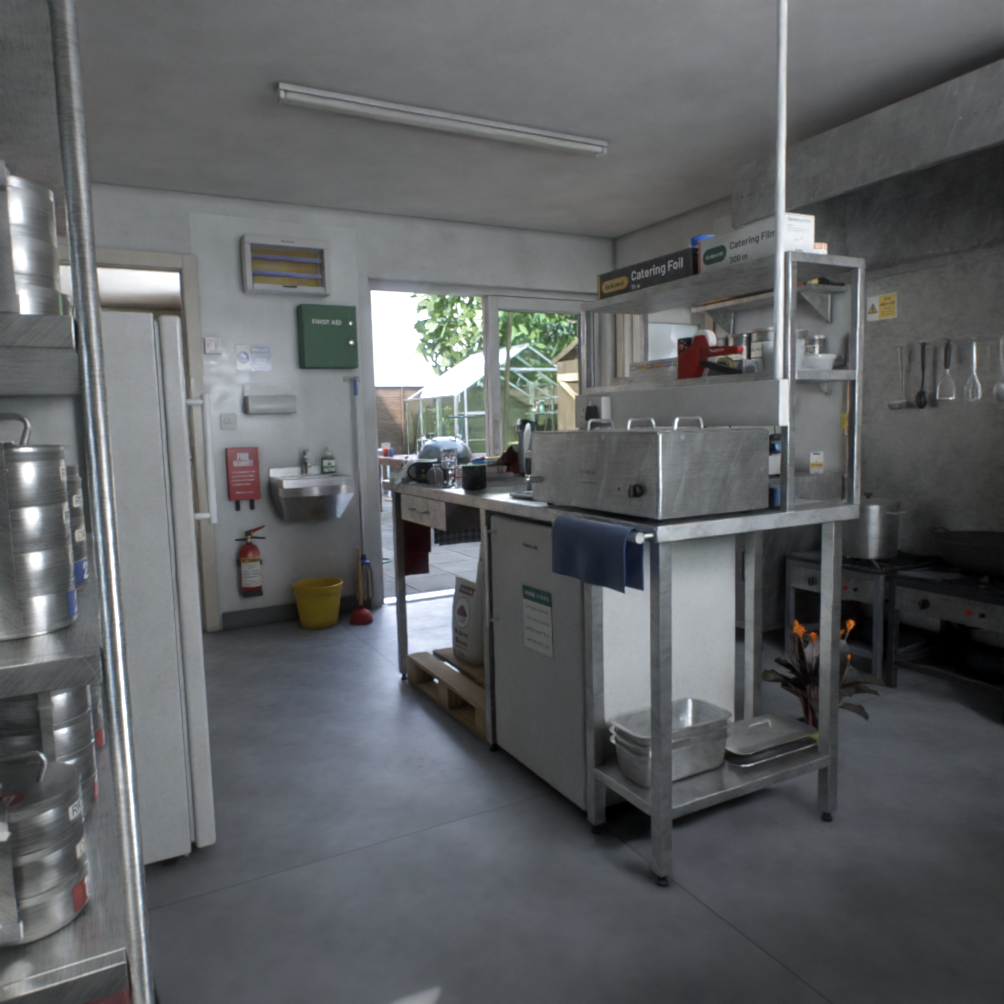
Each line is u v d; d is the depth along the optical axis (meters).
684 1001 1.524
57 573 0.923
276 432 4.486
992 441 3.284
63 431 1.824
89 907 0.969
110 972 0.862
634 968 1.619
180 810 2.018
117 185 4.005
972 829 2.120
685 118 3.304
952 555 3.022
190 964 1.666
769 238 1.978
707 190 4.367
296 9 2.361
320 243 4.401
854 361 2.035
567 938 1.718
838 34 2.605
